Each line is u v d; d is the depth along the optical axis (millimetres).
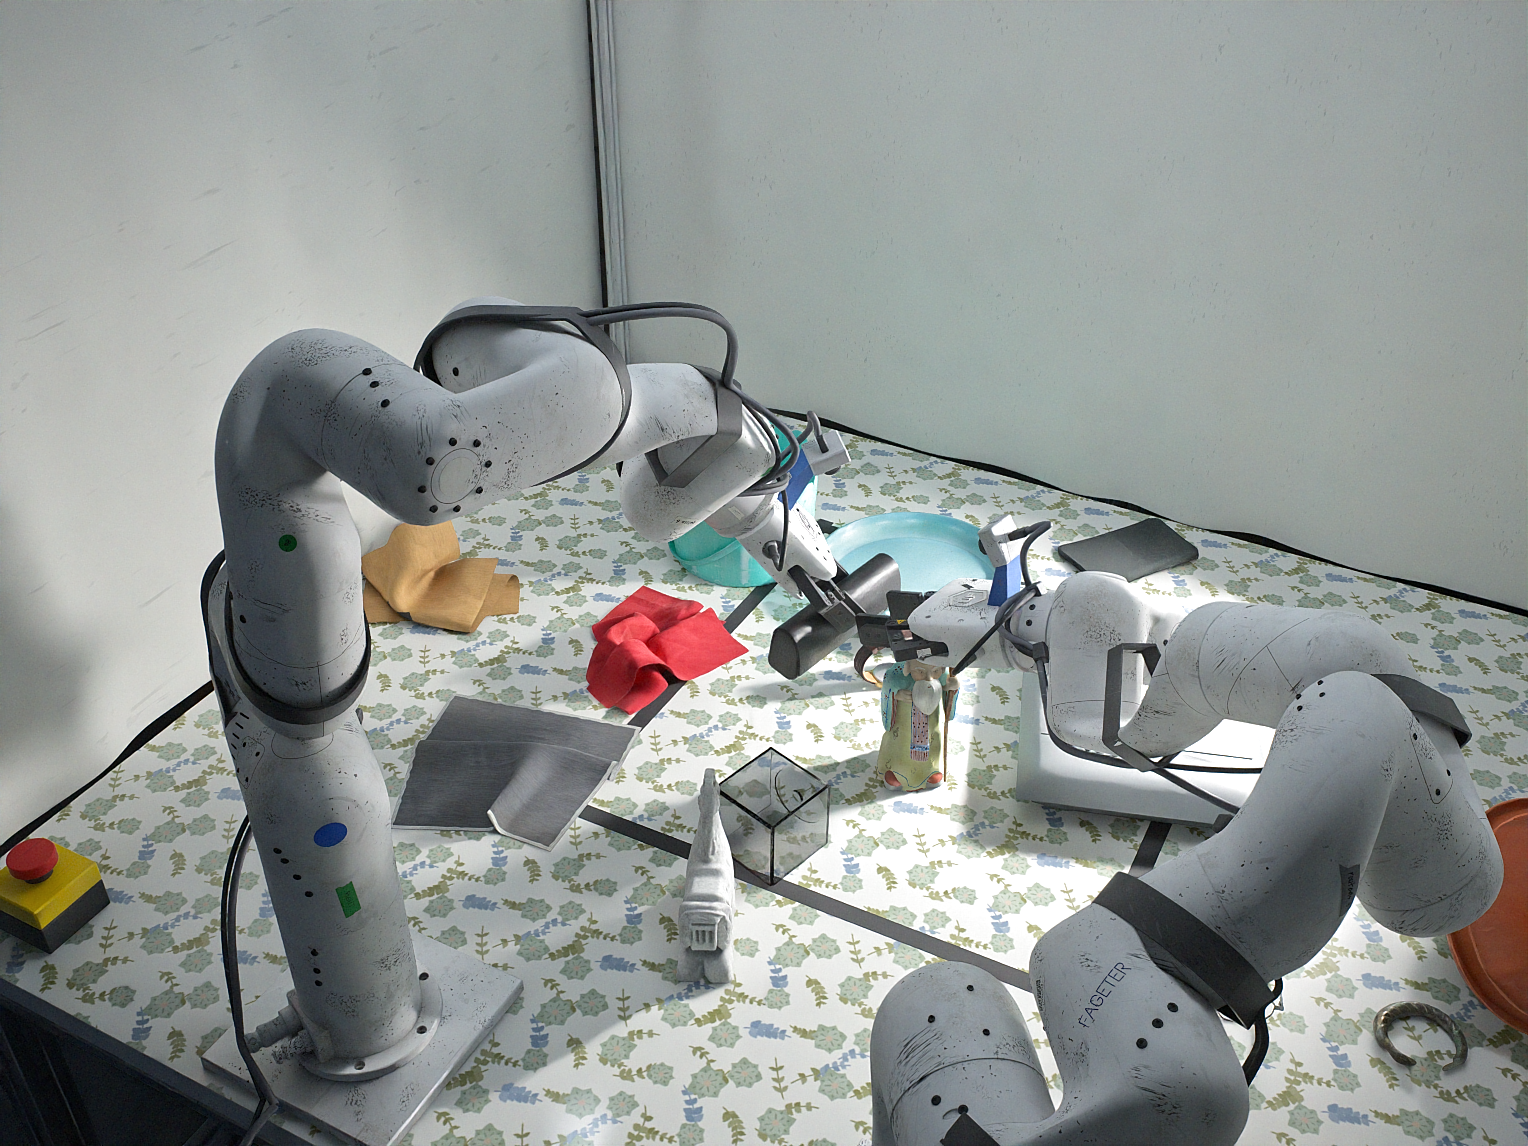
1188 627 1084
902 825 1475
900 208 1864
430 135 1703
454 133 1743
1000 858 1442
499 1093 1231
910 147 1816
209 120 1414
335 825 1073
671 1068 1251
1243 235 1678
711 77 1889
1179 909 855
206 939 1356
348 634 1018
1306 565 1831
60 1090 1519
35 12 1238
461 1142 1195
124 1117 2072
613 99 1958
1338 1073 1254
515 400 950
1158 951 854
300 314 1603
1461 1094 1239
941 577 1793
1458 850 880
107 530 1459
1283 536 1861
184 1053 1260
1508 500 1704
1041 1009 882
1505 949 1231
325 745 1084
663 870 1426
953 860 1439
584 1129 1205
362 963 1171
